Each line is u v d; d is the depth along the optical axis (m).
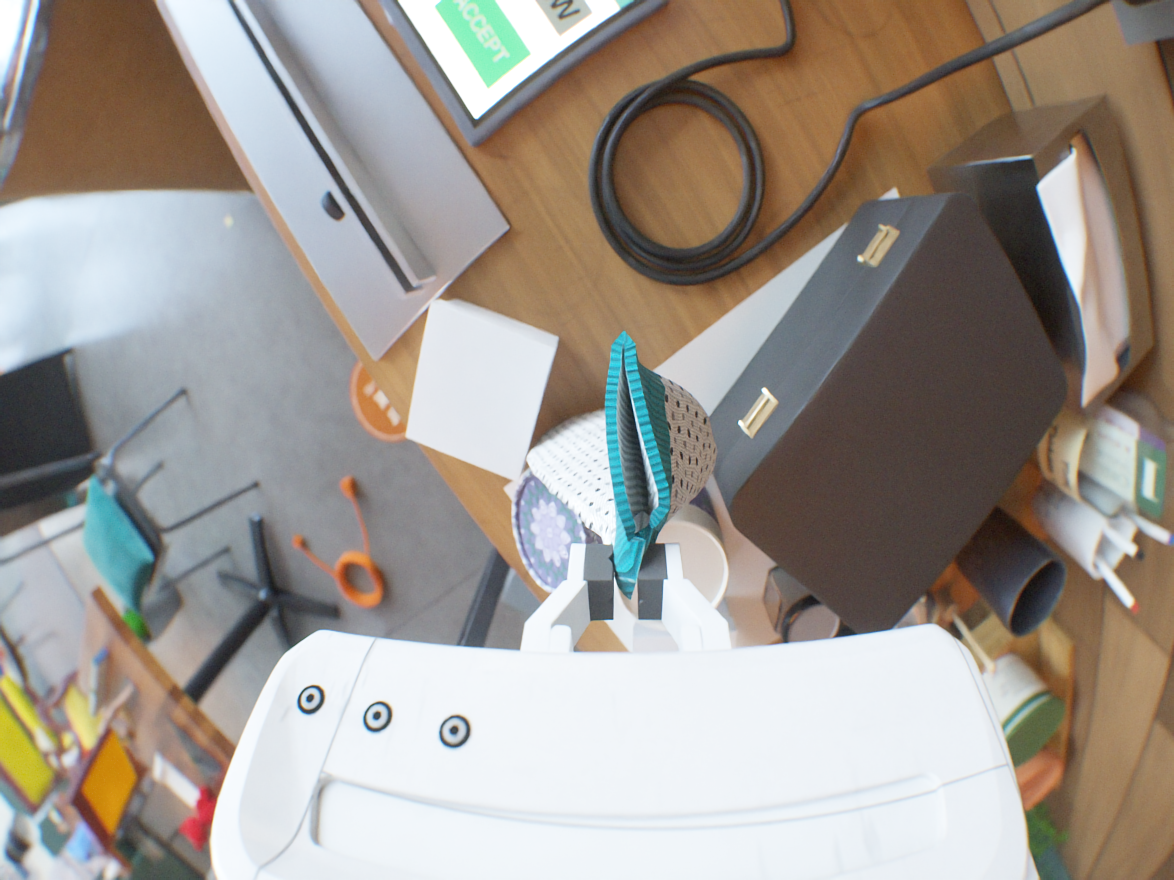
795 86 0.284
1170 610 0.267
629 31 0.277
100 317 1.227
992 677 0.602
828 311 0.275
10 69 0.220
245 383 1.310
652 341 0.351
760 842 0.076
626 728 0.096
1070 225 0.188
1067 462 0.277
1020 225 0.224
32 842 1.415
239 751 0.081
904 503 0.263
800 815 0.079
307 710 0.096
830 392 0.243
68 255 1.134
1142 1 0.082
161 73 0.483
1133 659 0.349
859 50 0.270
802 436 0.251
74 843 1.475
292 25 0.263
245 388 1.315
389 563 1.505
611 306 0.343
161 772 0.937
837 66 0.276
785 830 0.077
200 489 1.453
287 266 1.189
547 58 0.275
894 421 0.246
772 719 0.095
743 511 0.267
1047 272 0.218
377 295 0.337
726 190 0.313
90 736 1.580
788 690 0.100
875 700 0.094
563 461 0.285
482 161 0.311
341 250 0.326
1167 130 0.133
